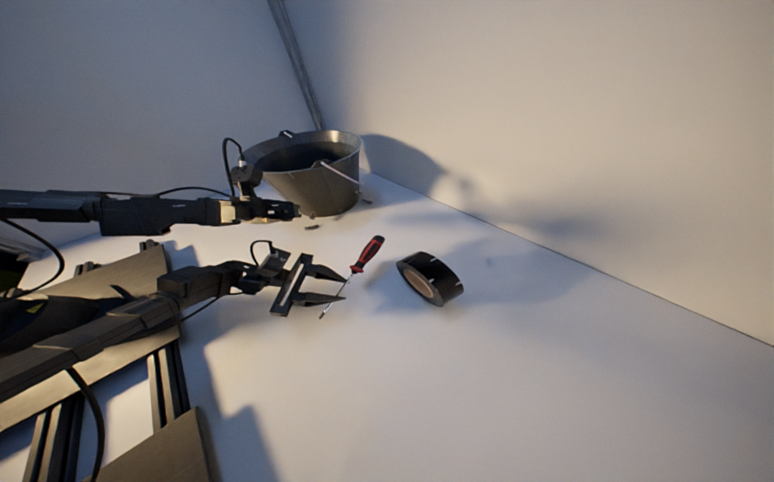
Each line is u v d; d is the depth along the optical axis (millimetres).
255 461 272
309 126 839
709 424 264
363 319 399
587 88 271
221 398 325
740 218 256
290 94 723
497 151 413
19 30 393
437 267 334
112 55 469
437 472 253
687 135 242
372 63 479
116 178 616
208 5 497
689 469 240
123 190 644
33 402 314
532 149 366
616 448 256
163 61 516
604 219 362
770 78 189
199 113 621
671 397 285
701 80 213
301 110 780
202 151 691
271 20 574
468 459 259
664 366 310
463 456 261
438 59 374
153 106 558
